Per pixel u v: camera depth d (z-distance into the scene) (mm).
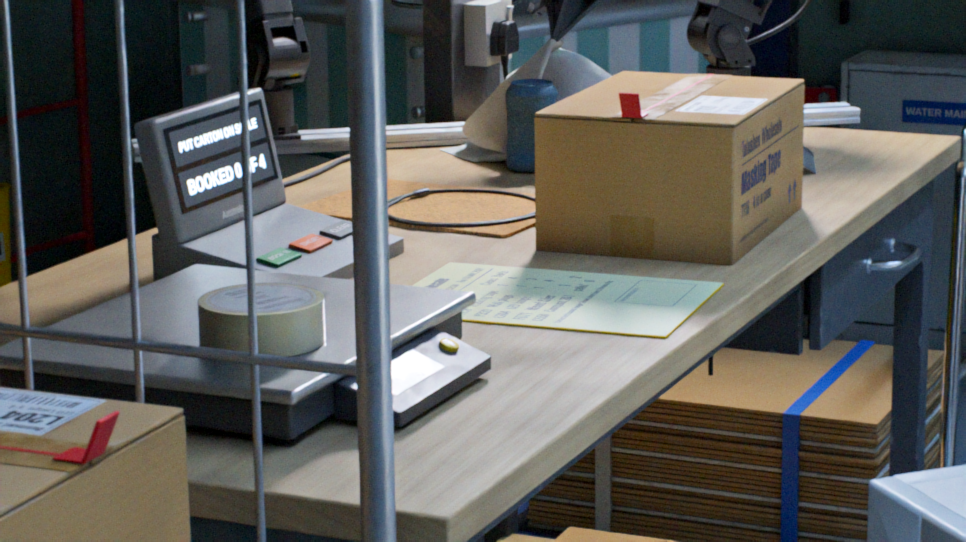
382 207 1410
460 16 3146
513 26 3166
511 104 2831
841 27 5195
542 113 2399
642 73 2650
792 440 3364
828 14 5200
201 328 1877
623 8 4083
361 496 1458
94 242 4873
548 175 2412
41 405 1441
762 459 3398
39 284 2322
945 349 3241
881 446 3353
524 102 2815
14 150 1519
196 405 1816
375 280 1418
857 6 5168
